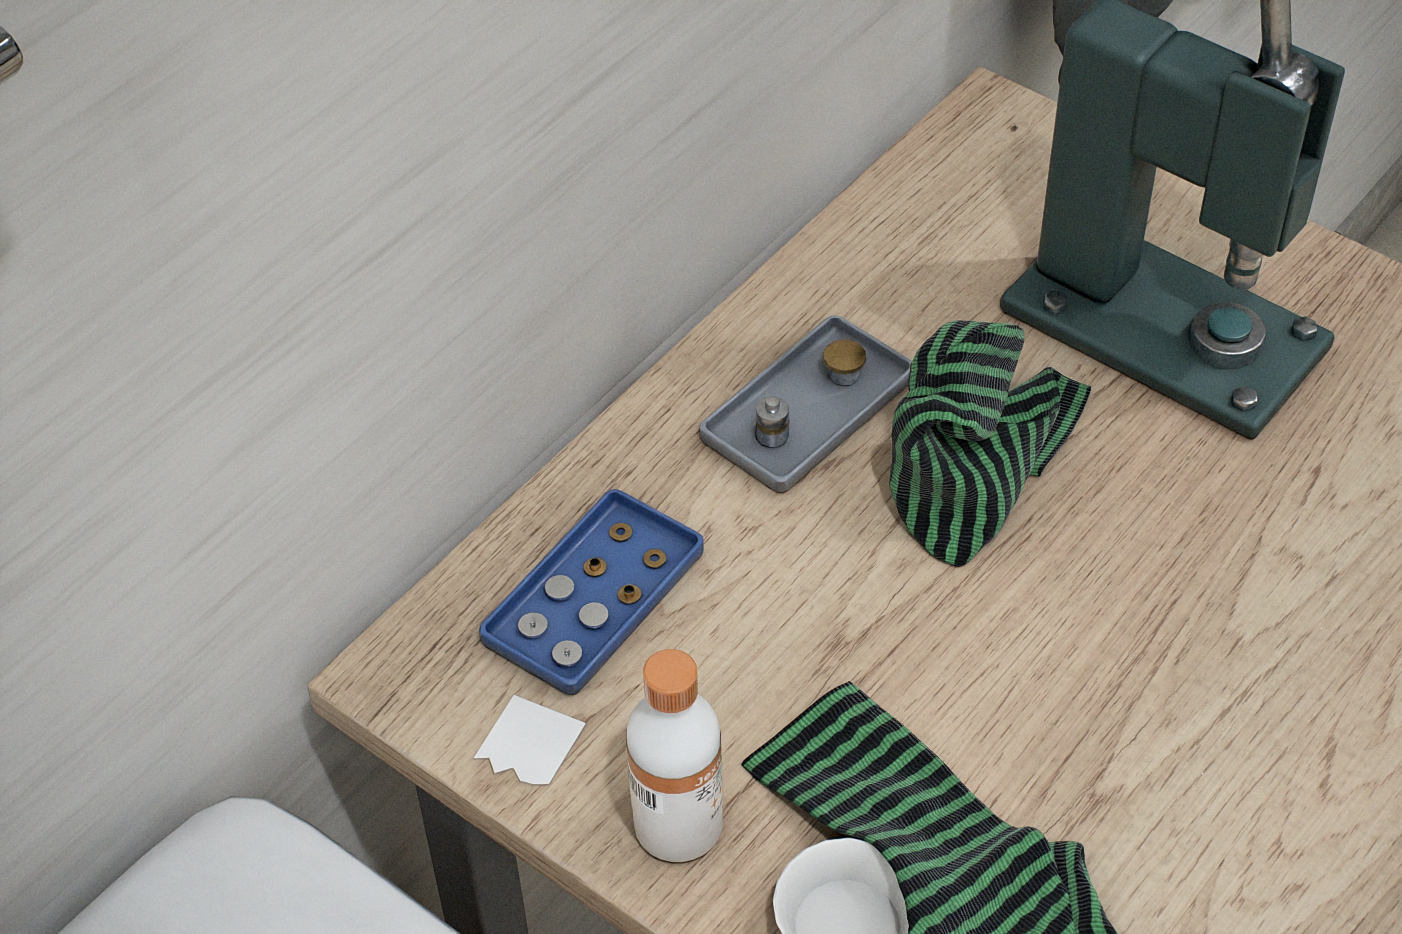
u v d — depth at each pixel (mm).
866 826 1049
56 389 909
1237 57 1134
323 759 1222
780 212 1350
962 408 1138
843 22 1300
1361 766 1085
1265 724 1102
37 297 875
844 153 1382
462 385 1155
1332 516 1185
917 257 1316
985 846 1048
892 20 1348
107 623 1010
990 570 1166
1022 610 1149
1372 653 1128
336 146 979
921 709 1112
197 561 1042
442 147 1042
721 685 1123
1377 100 2313
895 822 1055
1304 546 1172
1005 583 1161
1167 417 1232
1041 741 1098
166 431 978
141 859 1077
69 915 1096
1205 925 1032
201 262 943
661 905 1044
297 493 1081
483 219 1098
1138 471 1208
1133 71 1141
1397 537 1175
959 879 1025
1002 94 1408
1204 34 1800
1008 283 1301
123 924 1055
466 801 1086
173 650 1061
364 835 1302
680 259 1278
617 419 1239
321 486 1095
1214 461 1211
